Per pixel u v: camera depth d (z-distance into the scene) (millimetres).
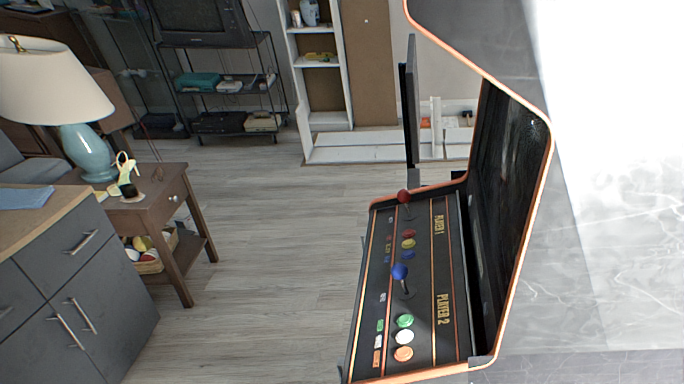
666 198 625
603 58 522
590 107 552
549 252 667
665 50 521
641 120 563
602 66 527
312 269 2862
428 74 4483
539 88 537
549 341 769
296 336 2435
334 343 2389
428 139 4234
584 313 736
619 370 814
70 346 1881
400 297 1017
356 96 4429
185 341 2431
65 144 2341
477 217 1094
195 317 2565
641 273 695
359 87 4399
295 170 3870
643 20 503
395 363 878
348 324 2491
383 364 881
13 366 1692
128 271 2227
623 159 590
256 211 3391
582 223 641
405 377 817
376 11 4155
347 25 4192
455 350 872
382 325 963
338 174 3804
